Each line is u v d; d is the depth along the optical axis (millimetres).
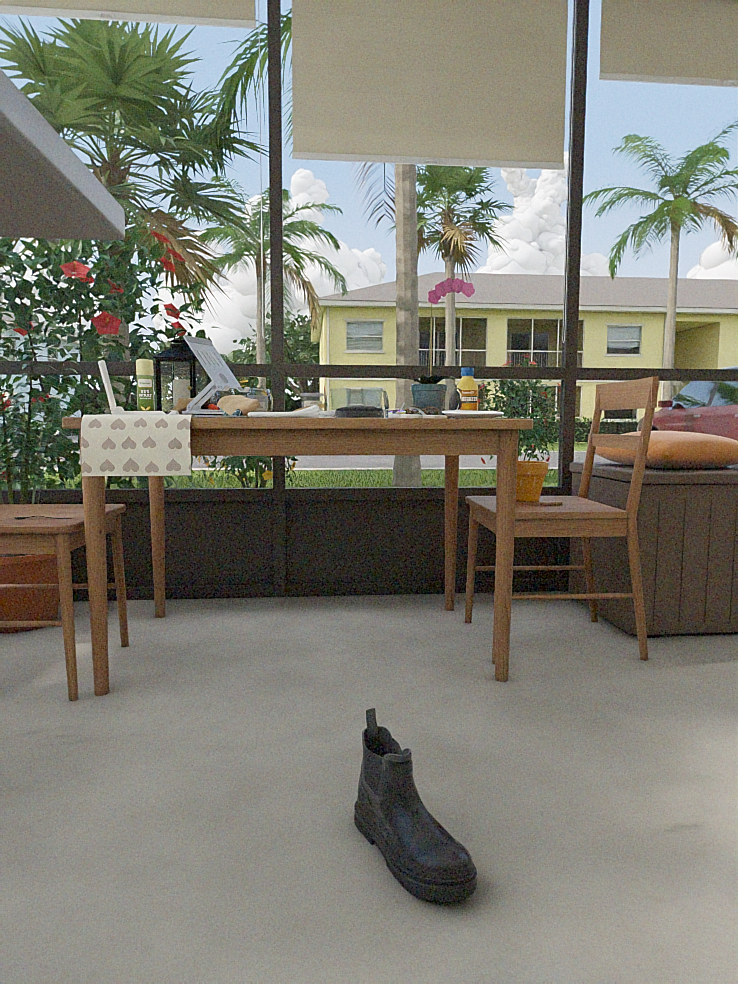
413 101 2531
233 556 2684
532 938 916
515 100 2566
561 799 1255
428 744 1467
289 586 2695
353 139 2524
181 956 883
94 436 1599
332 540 2716
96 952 889
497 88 2557
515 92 2564
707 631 2206
